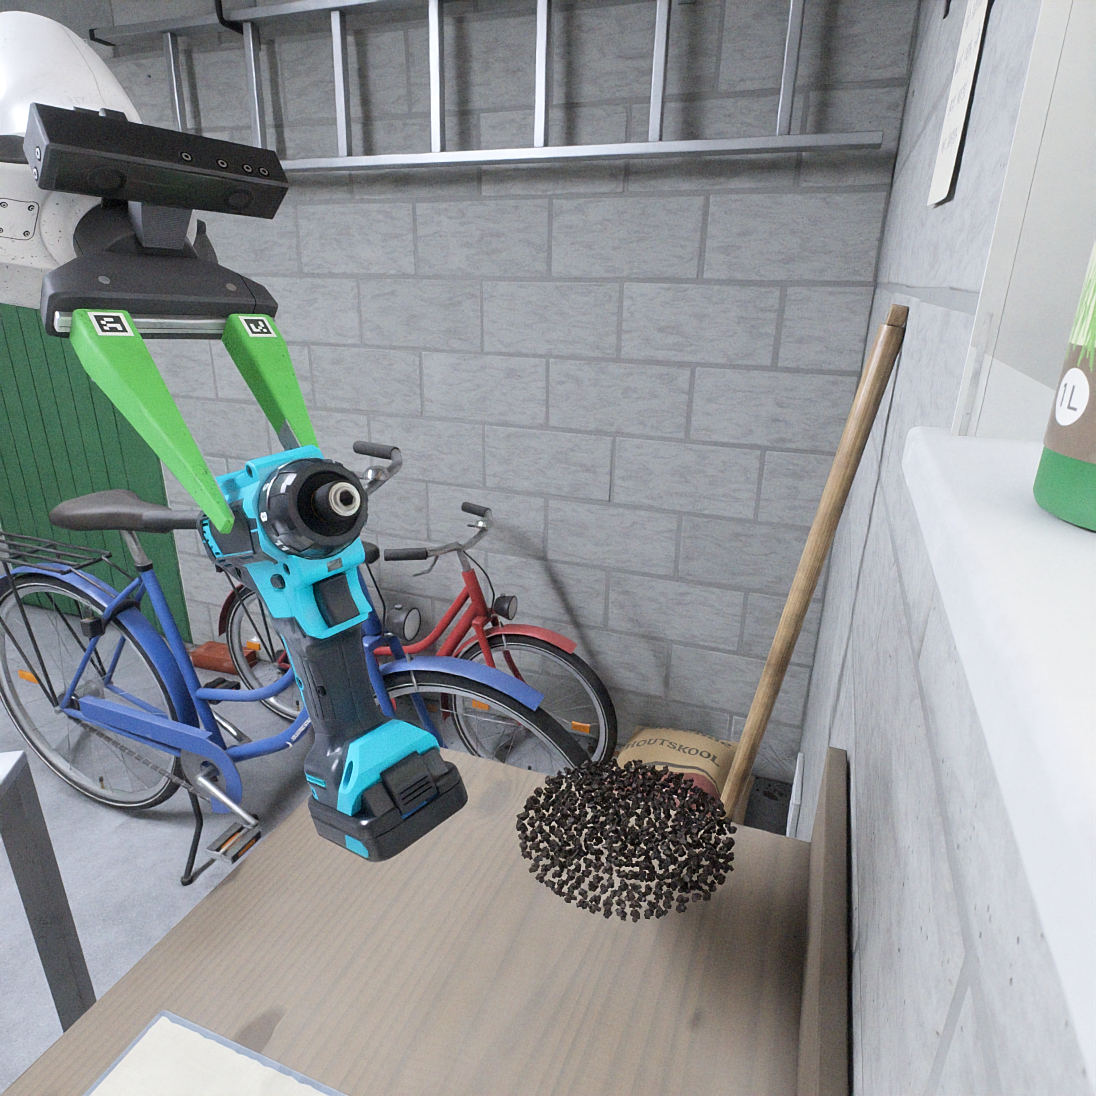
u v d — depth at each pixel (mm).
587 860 586
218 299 434
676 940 647
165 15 2084
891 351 789
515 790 833
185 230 419
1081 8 338
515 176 1877
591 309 1920
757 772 2192
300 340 2277
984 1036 221
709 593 2061
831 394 1776
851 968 508
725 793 1052
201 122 2153
